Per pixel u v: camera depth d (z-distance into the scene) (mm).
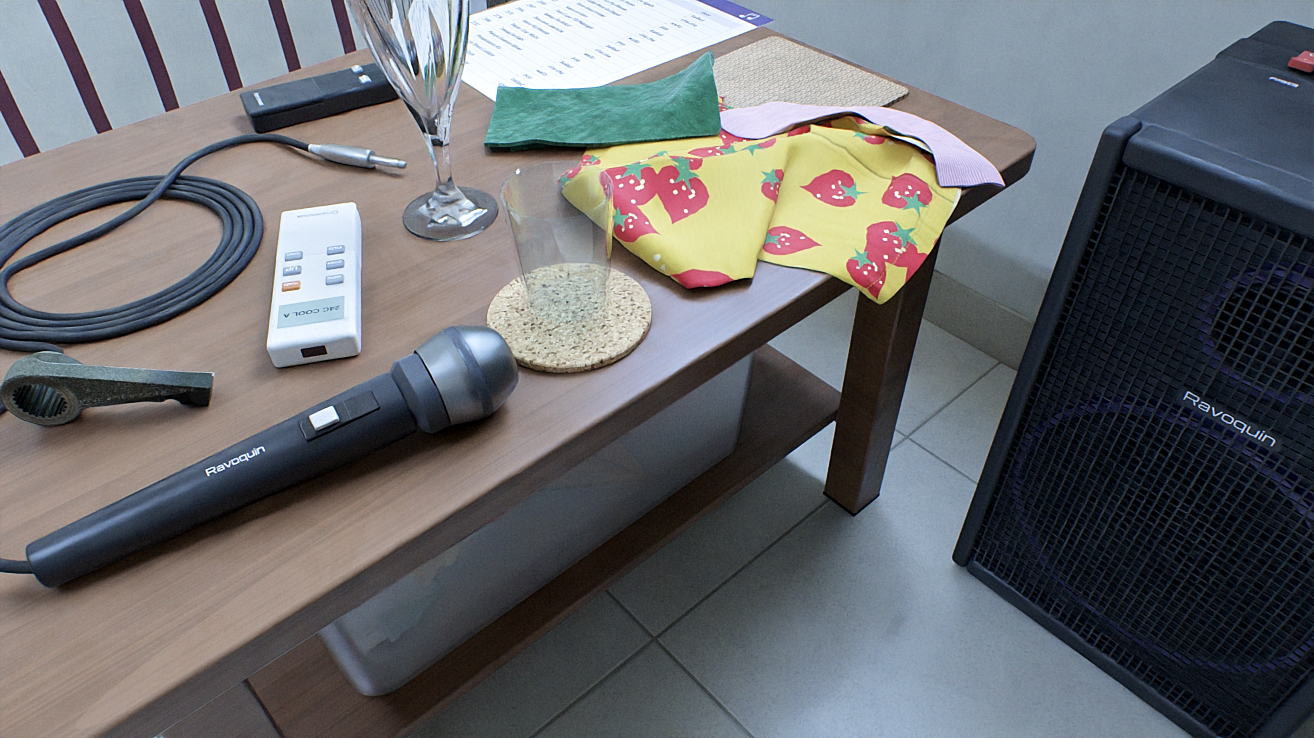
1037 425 759
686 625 894
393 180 675
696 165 621
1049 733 808
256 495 437
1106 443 724
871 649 871
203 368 526
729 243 584
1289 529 632
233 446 438
